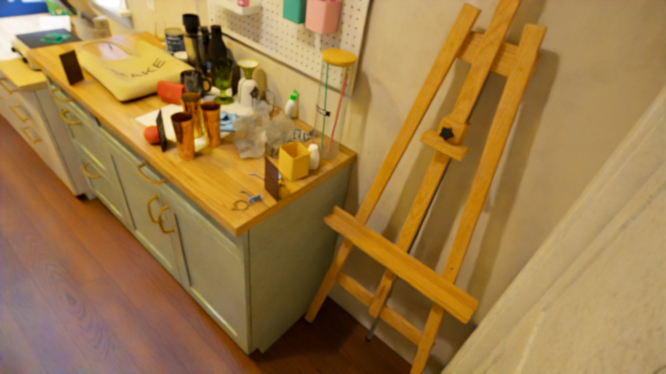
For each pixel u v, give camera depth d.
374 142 1.233
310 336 1.712
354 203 1.437
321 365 1.617
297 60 1.268
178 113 1.093
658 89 0.707
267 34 1.307
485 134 0.970
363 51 1.103
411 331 1.337
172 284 1.822
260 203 1.041
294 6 1.082
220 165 1.146
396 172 1.228
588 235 0.672
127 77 1.449
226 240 1.113
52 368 1.467
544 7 0.767
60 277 1.772
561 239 0.716
